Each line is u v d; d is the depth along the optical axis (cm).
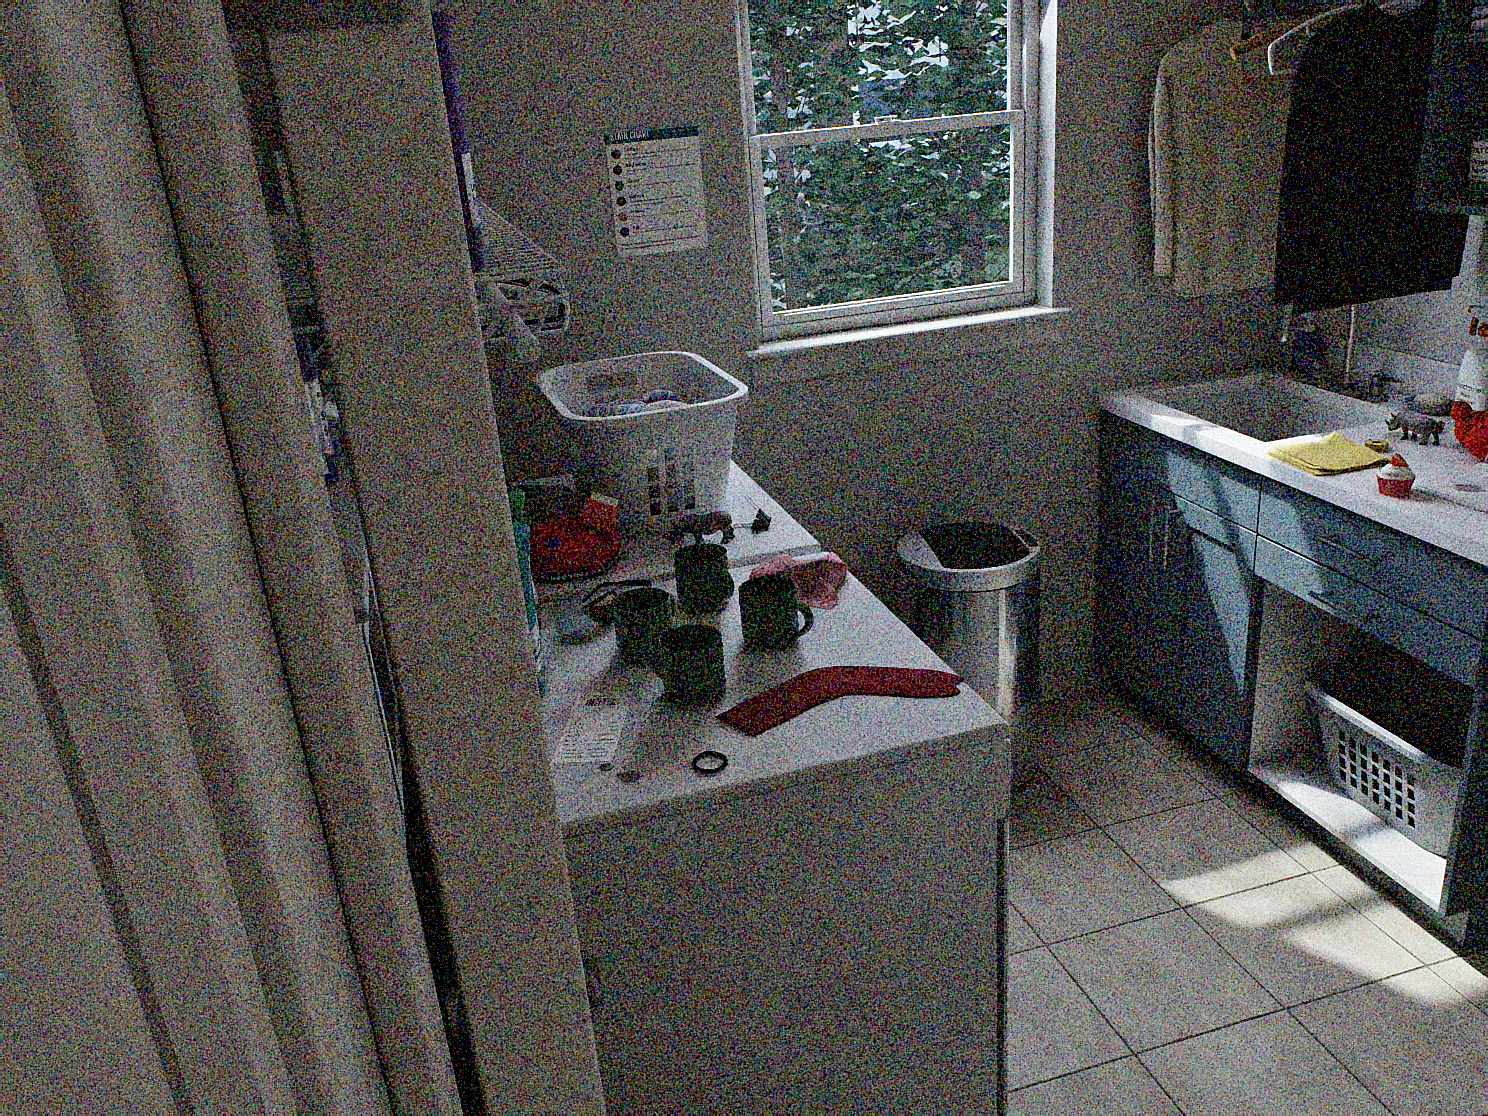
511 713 31.5
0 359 12.8
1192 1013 239.6
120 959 15.5
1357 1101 216.8
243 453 19.5
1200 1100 219.8
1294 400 324.2
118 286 13.9
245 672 17.4
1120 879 279.7
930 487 325.2
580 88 267.0
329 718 21.4
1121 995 245.7
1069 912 270.5
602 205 276.8
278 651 20.8
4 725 14.0
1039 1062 231.1
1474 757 230.8
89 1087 15.8
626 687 174.6
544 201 273.0
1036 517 337.7
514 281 253.2
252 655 18.2
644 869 148.5
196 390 17.6
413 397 28.0
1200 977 248.5
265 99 251.0
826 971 162.1
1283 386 327.4
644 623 178.2
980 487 329.5
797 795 151.0
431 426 28.4
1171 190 302.2
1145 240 317.8
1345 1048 228.3
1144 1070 227.3
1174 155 300.7
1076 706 354.6
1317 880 273.8
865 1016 166.7
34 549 13.5
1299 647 289.6
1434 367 292.7
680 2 266.7
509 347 281.9
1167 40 300.7
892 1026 168.8
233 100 19.1
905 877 160.3
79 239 13.5
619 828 145.6
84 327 13.8
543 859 33.2
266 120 252.3
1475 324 272.3
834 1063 168.1
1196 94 295.3
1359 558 240.9
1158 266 309.0
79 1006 15.4
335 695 21.3
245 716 16.7
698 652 164.0
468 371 28.2
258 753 17.2
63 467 13.3
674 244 284.0
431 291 27.4
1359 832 269.5
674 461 226.7
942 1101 176.5
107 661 14.1
